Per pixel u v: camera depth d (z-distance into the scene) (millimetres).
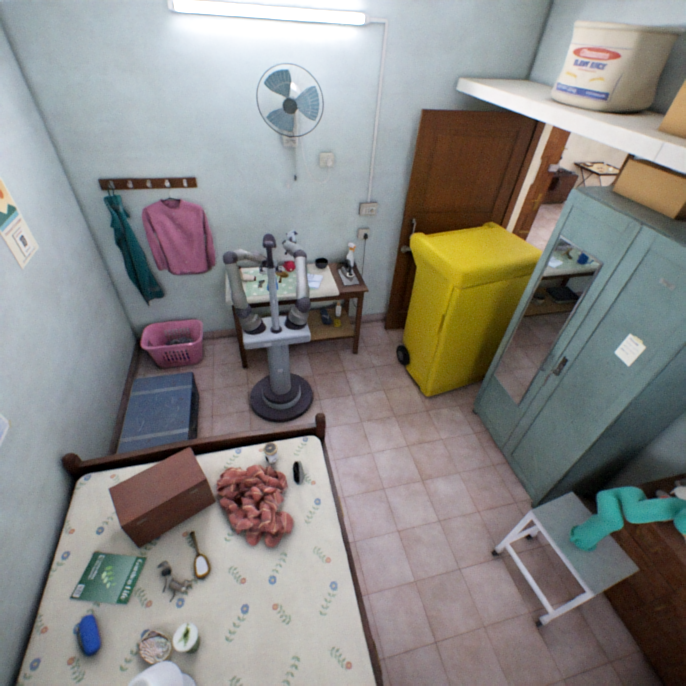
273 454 2154
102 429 2643
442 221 3289
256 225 3132
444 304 2788
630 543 2004
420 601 2194
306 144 2808
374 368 3619
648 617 1954
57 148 2462
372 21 2405
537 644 2073
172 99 2435
